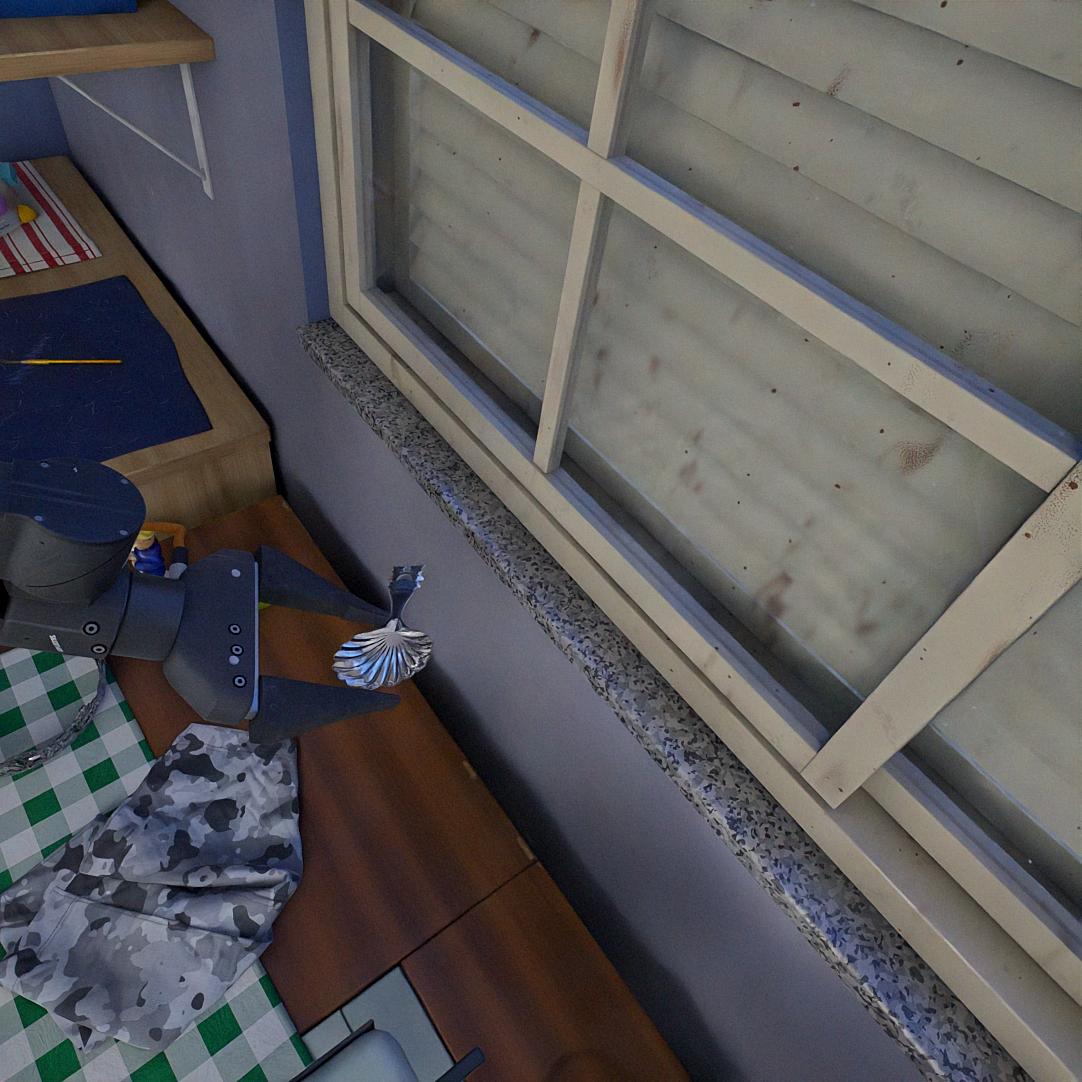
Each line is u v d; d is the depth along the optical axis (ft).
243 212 2.550
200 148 2.621
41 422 3.021
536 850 2.654
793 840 1.504
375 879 2.170
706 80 1.278
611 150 1.274
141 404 3.153
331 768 2.368
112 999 1.870
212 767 2.320
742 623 1.718
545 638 1.953
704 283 1.462
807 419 1.394
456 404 2.036
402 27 1.609
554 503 1.826
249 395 3.425
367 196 2.068
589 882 2.364
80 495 1.250
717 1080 2.154
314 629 2.691
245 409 3.207
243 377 3.388
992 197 1.016
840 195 1.143
